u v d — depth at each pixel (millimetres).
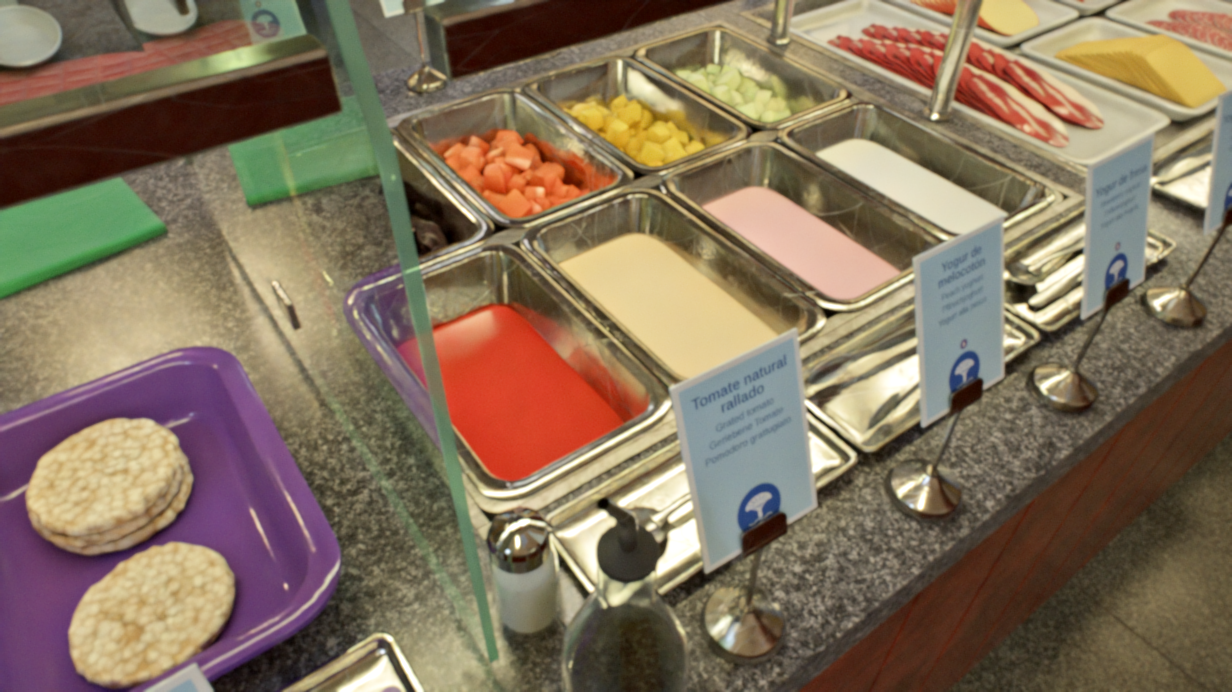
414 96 963
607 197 799
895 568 502
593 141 881
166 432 533
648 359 631
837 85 981
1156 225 776
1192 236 763
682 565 501
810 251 811
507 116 974
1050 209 793
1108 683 1362
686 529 521
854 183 820
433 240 805
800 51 1064
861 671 730
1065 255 738
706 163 847
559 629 472
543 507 534
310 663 456
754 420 385
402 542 514
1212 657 1396
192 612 462
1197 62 1041
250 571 493
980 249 451
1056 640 1417
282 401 602
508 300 758
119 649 446
